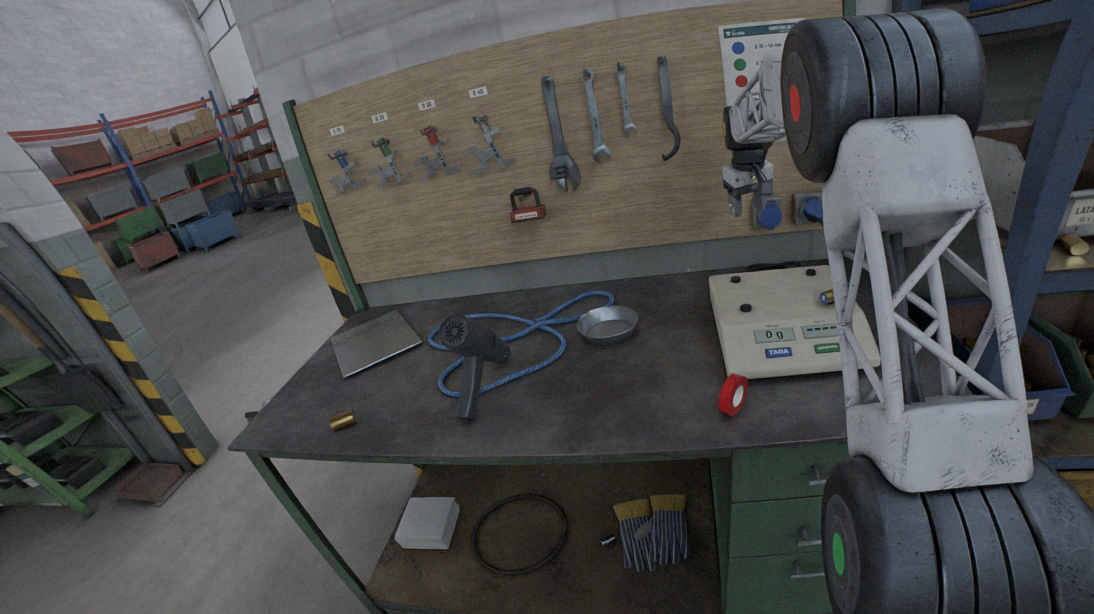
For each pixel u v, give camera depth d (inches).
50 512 88.85
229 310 190.35
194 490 87.86
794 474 33.02
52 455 108.03
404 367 47.26
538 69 44.63
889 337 10.57
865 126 11.23
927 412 10.03
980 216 10.39
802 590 40.71
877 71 10.83
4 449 74.92
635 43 42.17
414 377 45.25
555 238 53.53
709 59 41.88
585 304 51.80
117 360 80.44
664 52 42.20
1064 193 23.81
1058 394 34.50
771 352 34.96
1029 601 8.31
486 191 51.86
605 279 56.32
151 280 301.24
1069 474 38.85
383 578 56.81
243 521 78.26
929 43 10.49
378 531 72.96
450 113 47.97
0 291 74.37
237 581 66.14
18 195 66.60
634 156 47.74
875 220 11.00
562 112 46.50
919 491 9.78
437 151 48.88
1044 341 36.92
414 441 36.82
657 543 53.93
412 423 38.93
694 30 40.74
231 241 348.42
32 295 75.09
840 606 11.33
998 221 31.99
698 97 43.85
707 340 41.53
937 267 13.29
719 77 42.57
